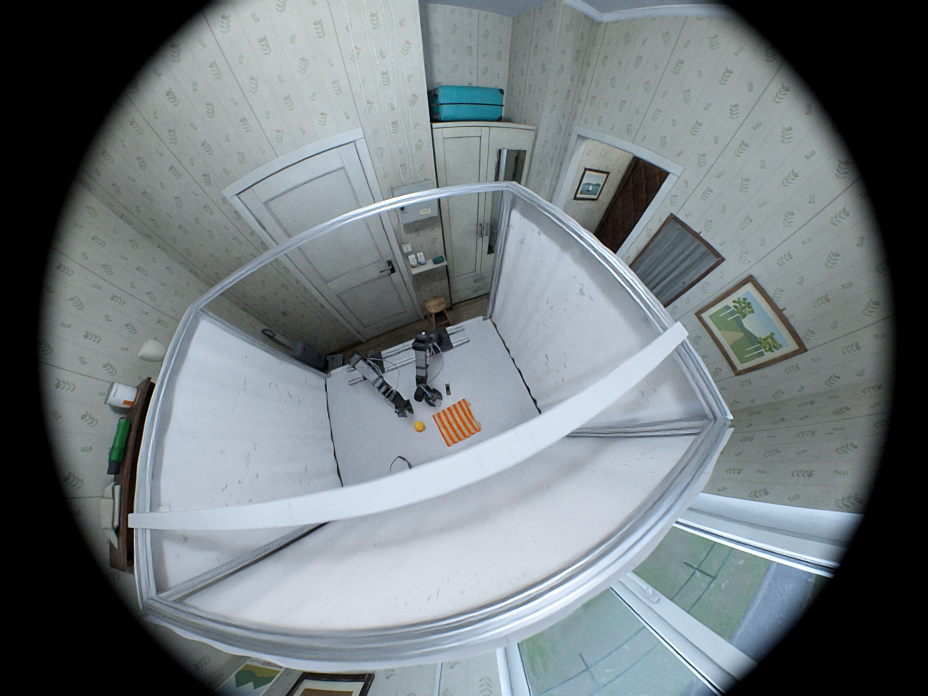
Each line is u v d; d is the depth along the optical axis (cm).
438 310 201.3
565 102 69.1
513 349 127.6
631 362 22.6
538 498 42.4
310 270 119.4
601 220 187.3
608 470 37.5
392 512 65.9
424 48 46.9
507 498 49.6
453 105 66.4
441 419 116.6
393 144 74.5
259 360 70.4
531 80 63.2
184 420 26.6
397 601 17.0
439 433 113.6
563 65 46.6
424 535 40.7
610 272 37.4
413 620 12.9
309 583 20.5
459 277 211.1
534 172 119.7
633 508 20.4
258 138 37.7
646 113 43.6
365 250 132.2
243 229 66.6
